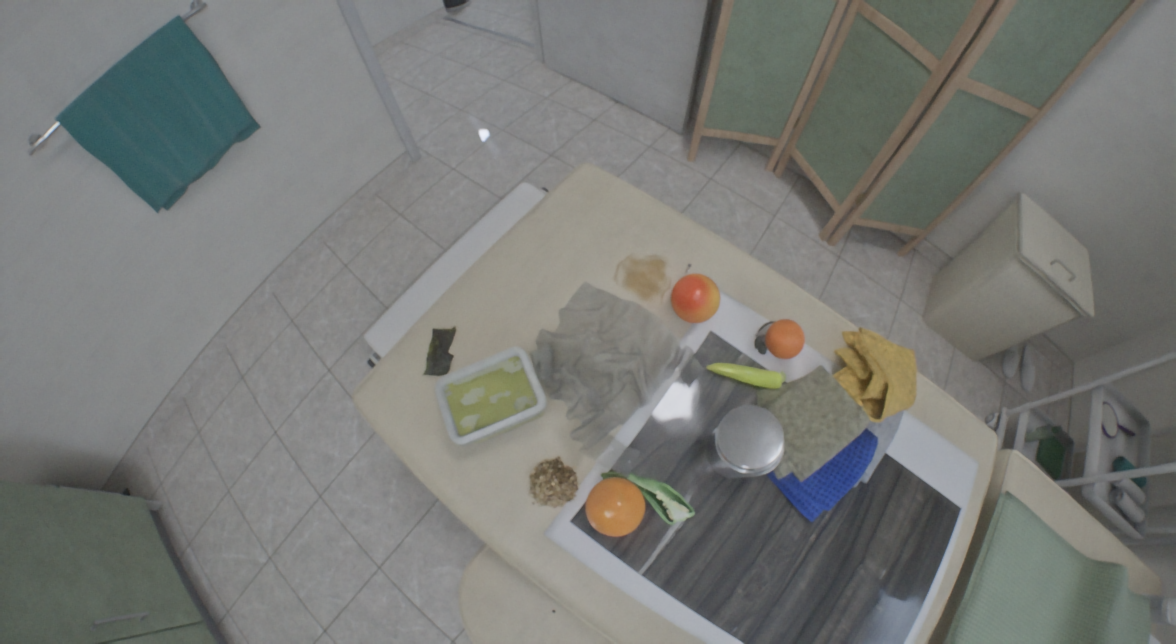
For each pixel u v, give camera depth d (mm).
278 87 1051
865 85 1064
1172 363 666
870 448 479
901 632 414
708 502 528
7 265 501
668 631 451
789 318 655
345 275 1508
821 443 501
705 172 1720
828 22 1051
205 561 975
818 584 464
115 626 519
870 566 468
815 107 1325
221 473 1132
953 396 1240
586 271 699
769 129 1519
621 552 501
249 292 1379
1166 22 368
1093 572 355
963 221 1283
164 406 1180
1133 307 838
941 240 1421
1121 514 563
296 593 971
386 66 2225
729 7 1077
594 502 475
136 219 834
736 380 607
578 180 795
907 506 503
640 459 558
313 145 1303
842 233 1459
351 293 1470
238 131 964
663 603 468
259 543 1033
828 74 1192
